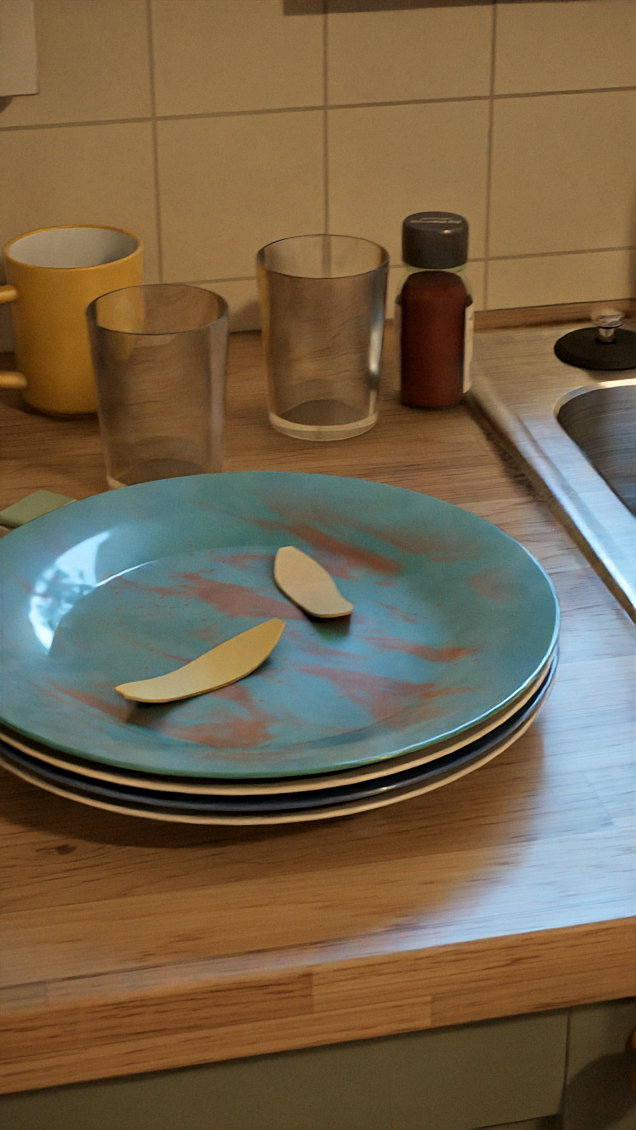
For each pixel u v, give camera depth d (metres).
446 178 1.247
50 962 0.715
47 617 0.874
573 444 1.103
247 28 1.177
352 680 0.832
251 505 0.954
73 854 0.773
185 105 1.190
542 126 1.245
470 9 1.201
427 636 0.865
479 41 1.211
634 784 0.812
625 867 0.763
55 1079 0.709
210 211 1.223
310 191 1.231
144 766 0.742
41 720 0.780
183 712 0.811
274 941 0.725
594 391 1.177
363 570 0.918
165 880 0.757
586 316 1.284
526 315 1.286
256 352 1.232
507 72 1.224
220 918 0.737
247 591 0.902
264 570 0.919
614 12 1.221
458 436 1.119
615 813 0.794
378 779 0.765
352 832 0.784
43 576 0.896
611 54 1.233
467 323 1.129
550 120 1.244
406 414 1.146
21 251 1.146
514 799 0.804
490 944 0.725
